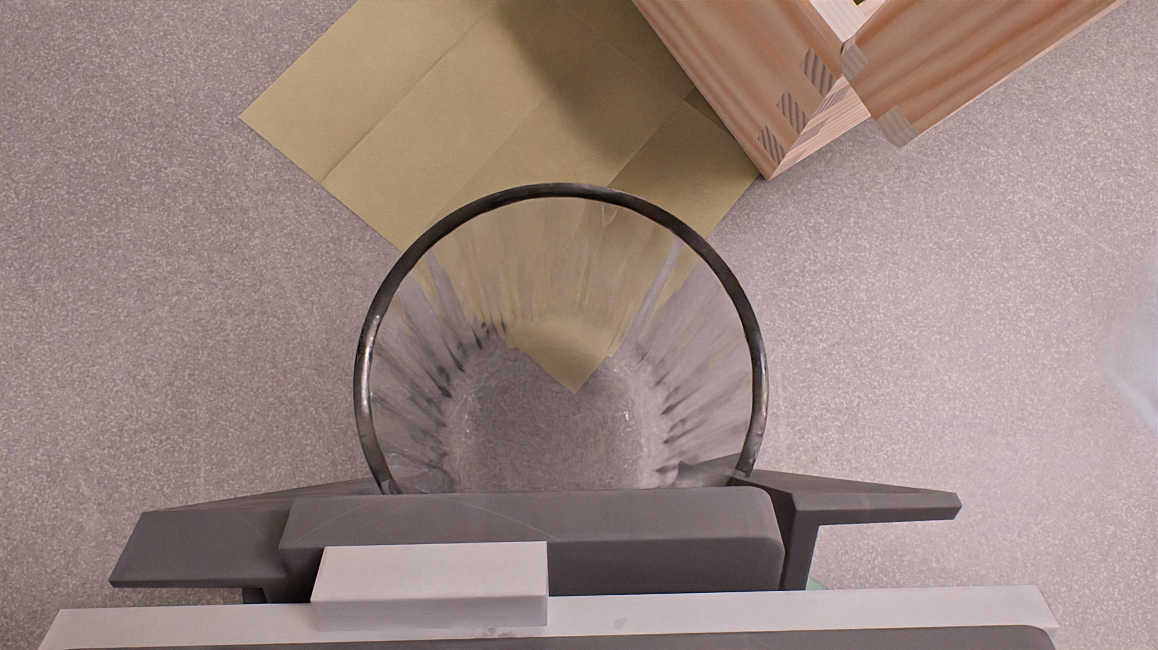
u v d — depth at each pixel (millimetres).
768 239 251
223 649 84
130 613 88
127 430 230
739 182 254
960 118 263
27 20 255
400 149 251
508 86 258
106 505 225
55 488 225
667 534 89
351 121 253
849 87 209
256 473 229
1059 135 263
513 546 88
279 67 256
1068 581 233
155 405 232
